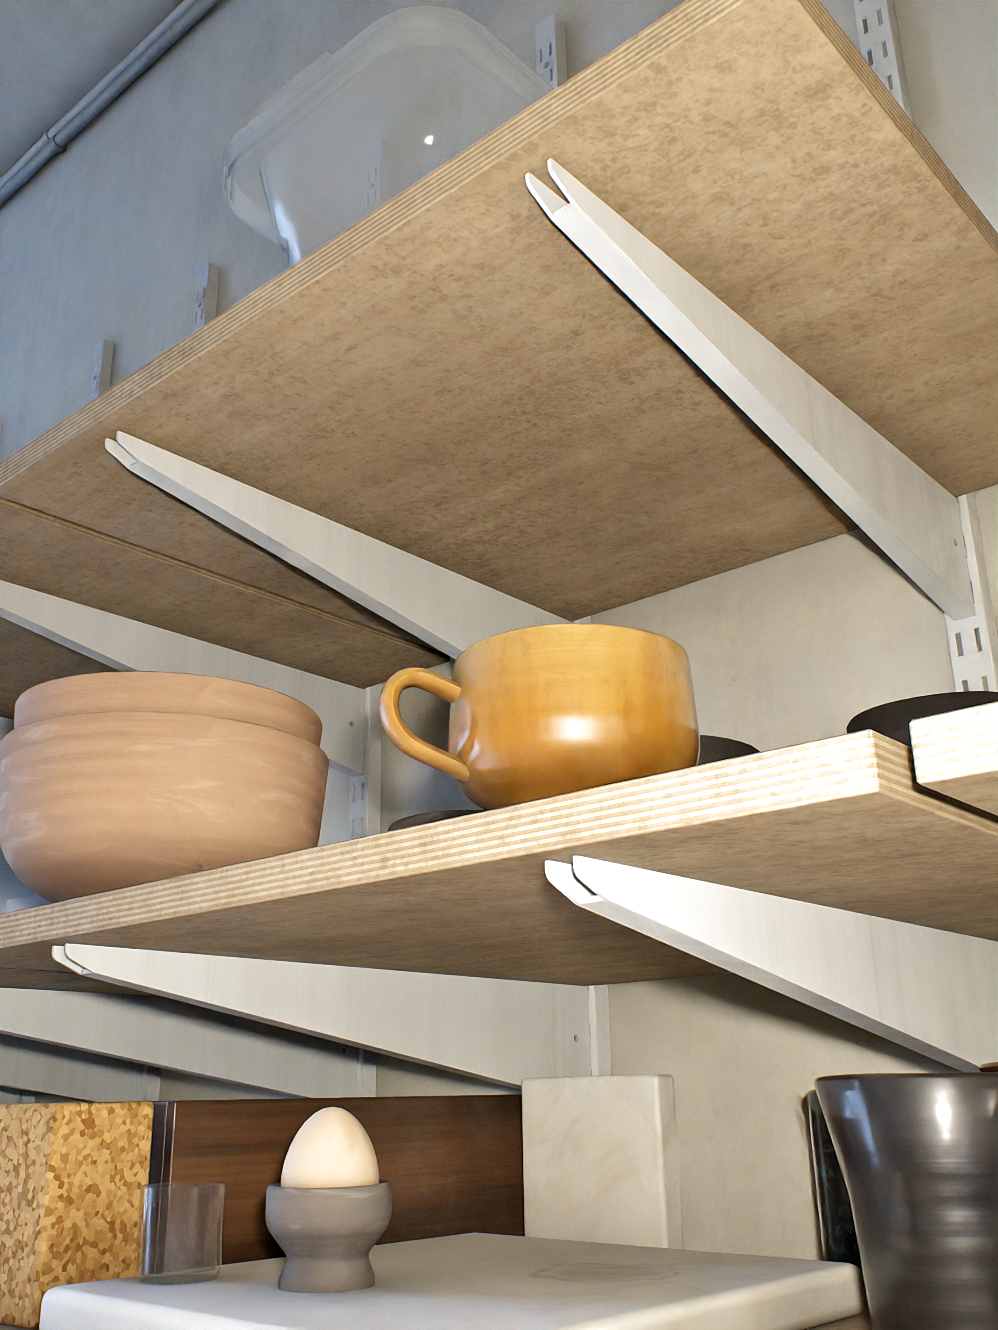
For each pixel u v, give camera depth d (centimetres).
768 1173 79.3
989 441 73.1
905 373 66.0
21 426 187.2
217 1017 94.9
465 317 60.5
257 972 68.5
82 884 65.4
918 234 55.2
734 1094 82.2
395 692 45.0
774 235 55.1
